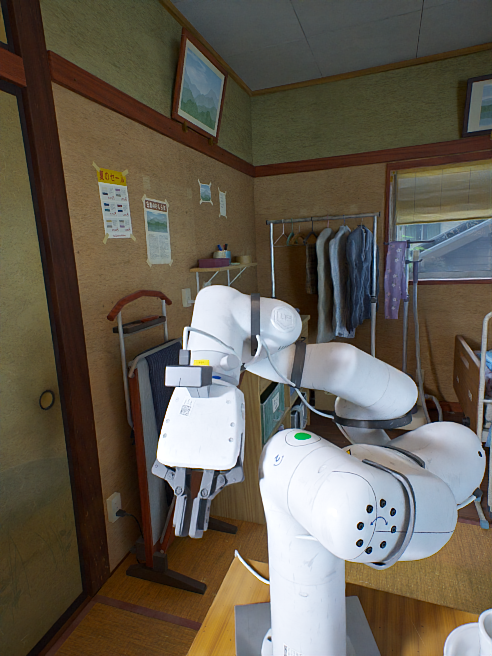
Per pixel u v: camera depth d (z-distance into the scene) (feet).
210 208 8.301
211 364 1.698
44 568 4.557
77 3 4.838
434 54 8.950
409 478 1.464
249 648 1.907
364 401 2.173
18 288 4.146
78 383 4.841
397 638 1.996
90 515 5.098
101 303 5.249
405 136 9.465
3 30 3.997
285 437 1.664
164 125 6.477
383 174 9.754
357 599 2.135
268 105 10.331
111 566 5.576
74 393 4.784
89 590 5.192
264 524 6.339
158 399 5.194
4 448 4.043
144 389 5.026
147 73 6.157
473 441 2.092
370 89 9.529
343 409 2.405
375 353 10.581
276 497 1.585
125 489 5.813
